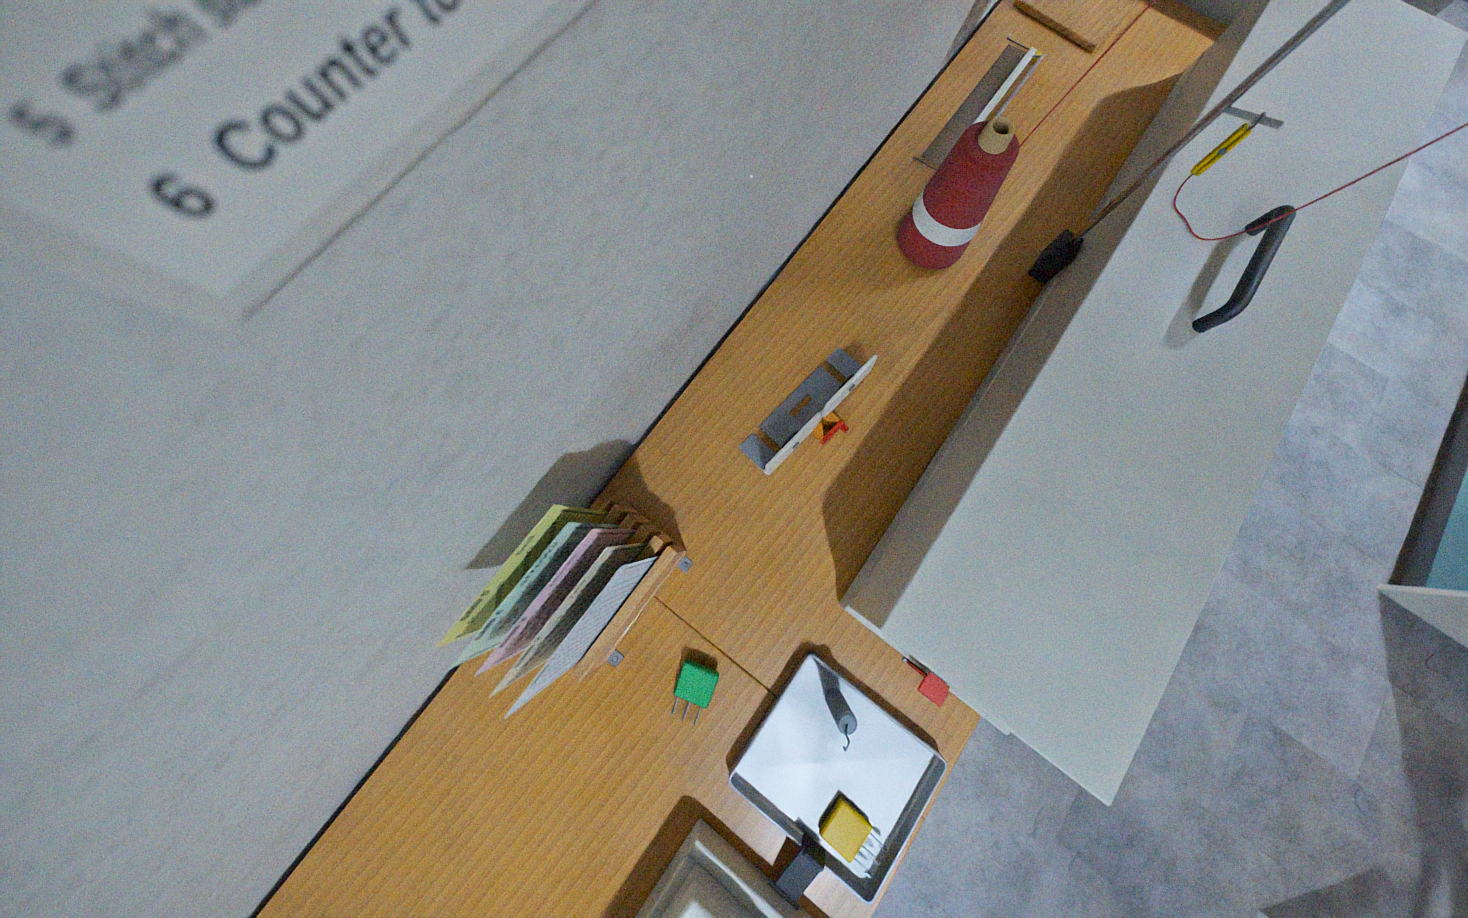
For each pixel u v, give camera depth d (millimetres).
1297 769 1178
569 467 484
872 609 442
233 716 285
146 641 208
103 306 135
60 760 208
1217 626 1256
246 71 125
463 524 375
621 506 515
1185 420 443
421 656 460
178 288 140
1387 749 1192
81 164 112
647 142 286
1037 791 1157
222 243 142
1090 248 577
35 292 123
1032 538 415
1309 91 541
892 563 477
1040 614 399
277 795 388
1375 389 1427
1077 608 401
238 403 181
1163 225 494
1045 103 739
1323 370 1439
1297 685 1225
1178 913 1102
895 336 639
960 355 634
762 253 584
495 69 179
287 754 363
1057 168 709
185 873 344
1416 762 1186
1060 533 416
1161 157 470
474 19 162
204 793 307
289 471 217
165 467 173
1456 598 1145
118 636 196
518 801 502
